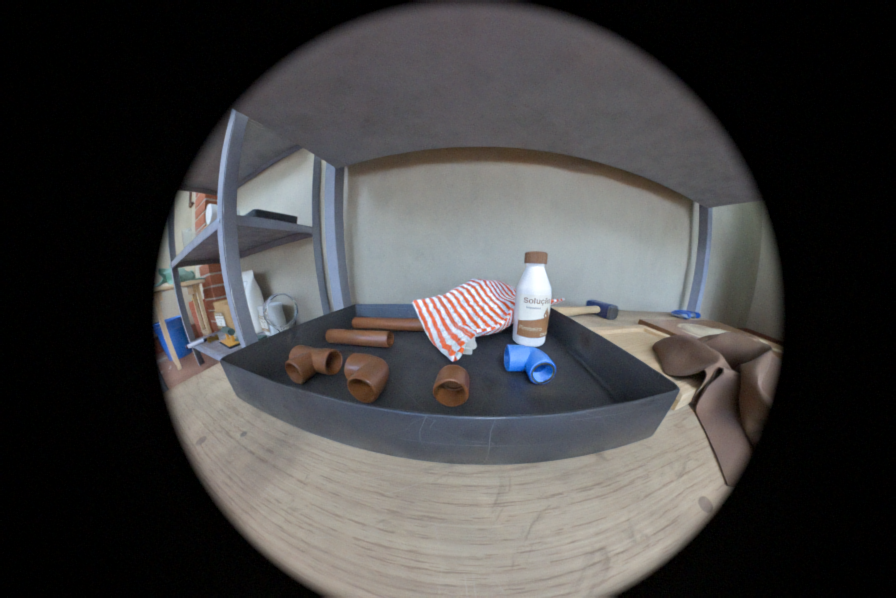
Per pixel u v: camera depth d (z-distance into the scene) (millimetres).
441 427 77
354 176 446
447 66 135
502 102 207
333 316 268
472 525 55
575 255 500
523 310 232
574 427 75
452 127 280
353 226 497
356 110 191
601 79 115
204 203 321
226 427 65
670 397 70
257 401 90
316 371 157
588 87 138
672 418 92
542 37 77
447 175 447
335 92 138
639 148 232
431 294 557
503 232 492
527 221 479
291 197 458
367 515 54
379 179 451
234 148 137
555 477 76
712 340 102
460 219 486
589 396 138
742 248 383
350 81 127
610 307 375
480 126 277
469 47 104
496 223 485
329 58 77
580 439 78
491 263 521
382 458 88
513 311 265
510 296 360
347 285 497
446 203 473
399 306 328
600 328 269
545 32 69
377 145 310
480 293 334
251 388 86
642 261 485
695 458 53
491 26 72
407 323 294
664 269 484
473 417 74
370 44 78
